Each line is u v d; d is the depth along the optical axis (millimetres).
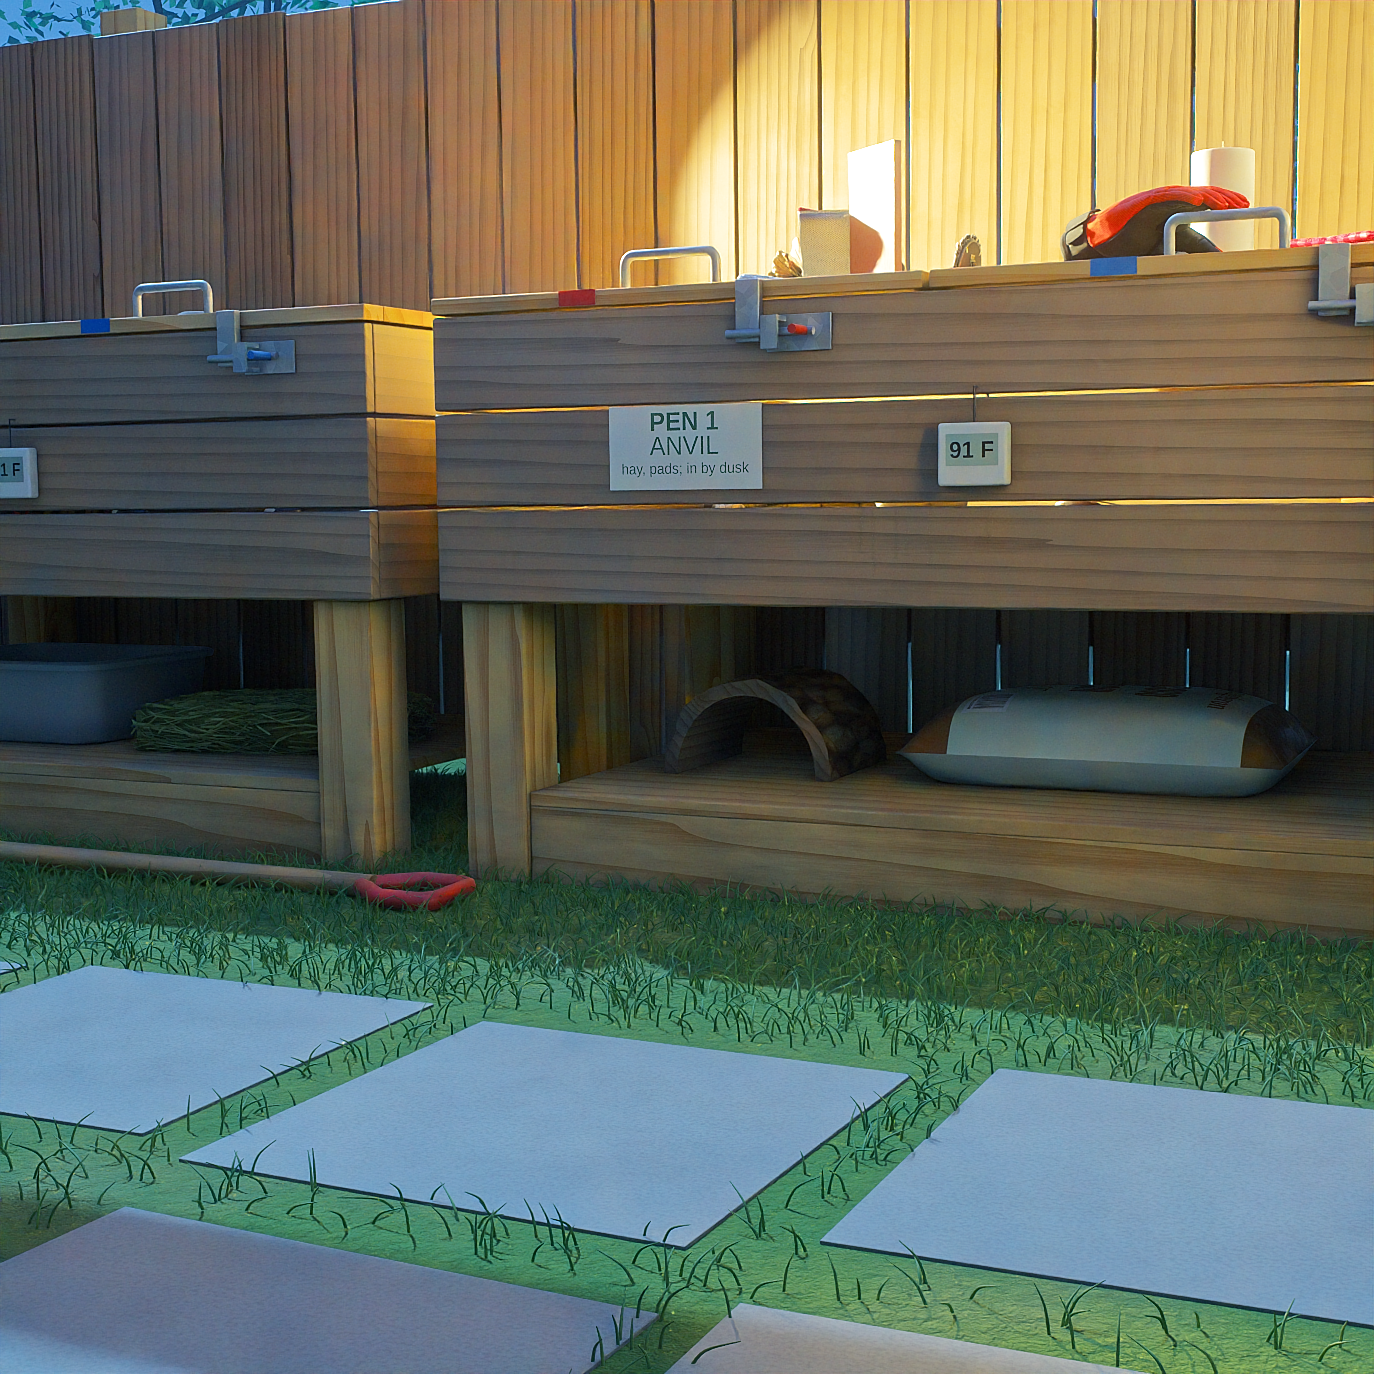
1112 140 2990
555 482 2489
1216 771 2425
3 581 2880
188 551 2737
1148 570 2192
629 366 2431
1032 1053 1789
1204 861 2227
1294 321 2103
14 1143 1580
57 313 3858
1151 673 3043
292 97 3587
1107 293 2182
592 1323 1218
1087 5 2987
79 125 3792
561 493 2487
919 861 2368
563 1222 1336
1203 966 2098
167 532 2749
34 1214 1402
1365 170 2846
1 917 2376
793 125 3198
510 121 3409
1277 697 2968
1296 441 2114
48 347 2805
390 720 2703
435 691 3582
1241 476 2141
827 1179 1472
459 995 2021
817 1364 1157
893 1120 1576
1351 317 2079
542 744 2611
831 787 2584
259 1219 1408
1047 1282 1278
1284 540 2129
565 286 3395
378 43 3502
